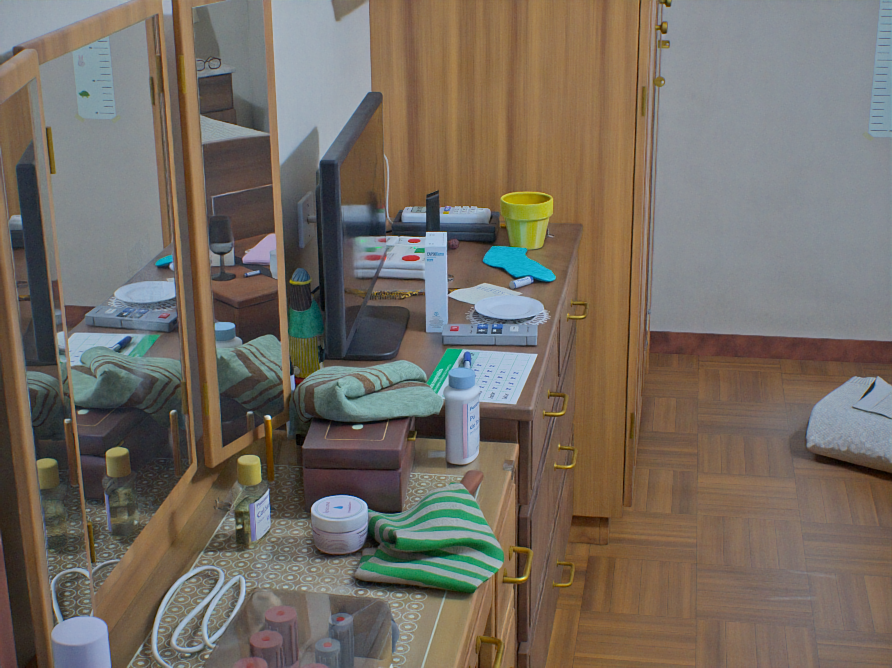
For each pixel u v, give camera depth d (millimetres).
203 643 1696
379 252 2639
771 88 4291
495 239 3045
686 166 4408
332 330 2259
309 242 2702
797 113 4304
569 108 3111
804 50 4241
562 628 3131
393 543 1870
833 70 4247
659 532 3522
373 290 2751
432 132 3176
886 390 3901
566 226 3127
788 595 3246
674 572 3345
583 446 3369
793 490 3720
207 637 1698
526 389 2297
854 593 3251
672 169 4418
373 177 2543
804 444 3974
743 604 3213
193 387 2090
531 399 2260
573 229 3105
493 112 3140
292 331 2305
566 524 3141
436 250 2487
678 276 4527
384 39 3124
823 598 3233
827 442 3805
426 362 2408
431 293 2514
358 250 2387
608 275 3222
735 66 4286
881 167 4318
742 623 3141
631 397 3311
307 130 2652
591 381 3312
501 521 2072
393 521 1926
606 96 3090
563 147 3142
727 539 3486
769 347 4549
